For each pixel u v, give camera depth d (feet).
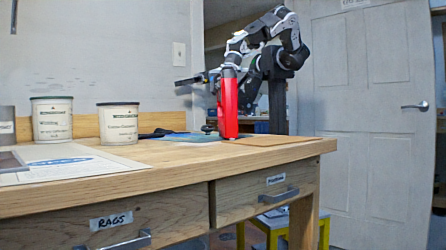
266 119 12.214
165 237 1.691
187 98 4.858
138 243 1.456
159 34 4.483
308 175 2.671
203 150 2.232
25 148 2.457
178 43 4.698
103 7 3.876
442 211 7.762
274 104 4.500
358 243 5.923
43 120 2.900
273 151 2.187
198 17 4.907
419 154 4.978
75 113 3.688
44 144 2.854
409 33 5.007
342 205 6.222
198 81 4.328
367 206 5.811
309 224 2.870
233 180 2.044
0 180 1.194
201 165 1.751
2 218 1.063
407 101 5.111
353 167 6.003
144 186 1.509
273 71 4.322
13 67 3.156
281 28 3.451
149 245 1.621
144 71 4.338
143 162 1.741
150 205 1.627
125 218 1.525
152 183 1.539
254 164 2.054
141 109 4.322
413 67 5.011
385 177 5.498
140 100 4.308
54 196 1.211
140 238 1.467
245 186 2.124
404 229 5.188
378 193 5.610
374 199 5.674
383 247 5.502
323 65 6.429
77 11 3.641
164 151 2.219
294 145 2.379
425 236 4.874
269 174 2.298
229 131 2.717
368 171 5.788
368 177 5.790
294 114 7.212
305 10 6.646
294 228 3.008
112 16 3.971
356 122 5.917
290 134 7.375
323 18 6.357
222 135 3.011
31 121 3.228
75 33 3.643
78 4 3.643
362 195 5.861
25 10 3.202
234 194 2.053
